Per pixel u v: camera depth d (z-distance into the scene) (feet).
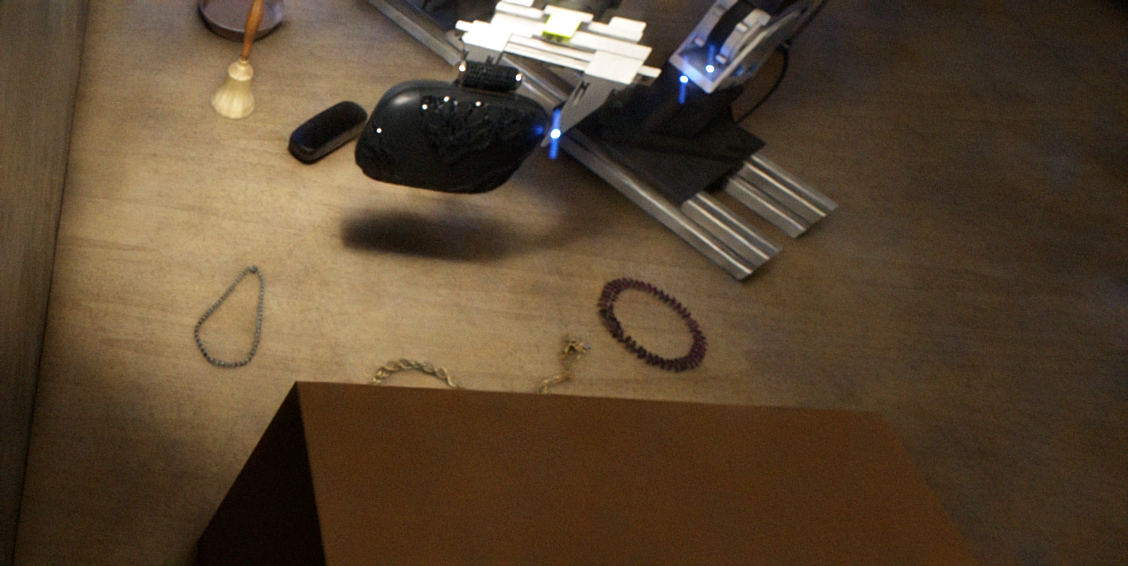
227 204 2.973
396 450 1.242
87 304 2.701
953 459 2.286
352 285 2.725
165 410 2.444
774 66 3.394
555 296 2.676
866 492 1.182
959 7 3.622
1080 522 2.166
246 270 2.751
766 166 2.839
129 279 2.764
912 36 3.499
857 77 3.337
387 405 1.291
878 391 2.427
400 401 1.295
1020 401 2.395
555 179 3.012
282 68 3.465
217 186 3.032
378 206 2.948
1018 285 2.659
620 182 2.942
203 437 2.385
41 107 1.734
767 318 2.601
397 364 2.498
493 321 2.619
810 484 1.192
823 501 1.176
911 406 2.393
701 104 2.727
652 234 2.833
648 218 2.880
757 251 2.601
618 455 1.228
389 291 2.705
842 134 3.127
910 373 2.463
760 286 2.681
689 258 2.762
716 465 1.214
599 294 2.676
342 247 2.830
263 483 1.505
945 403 2.397
